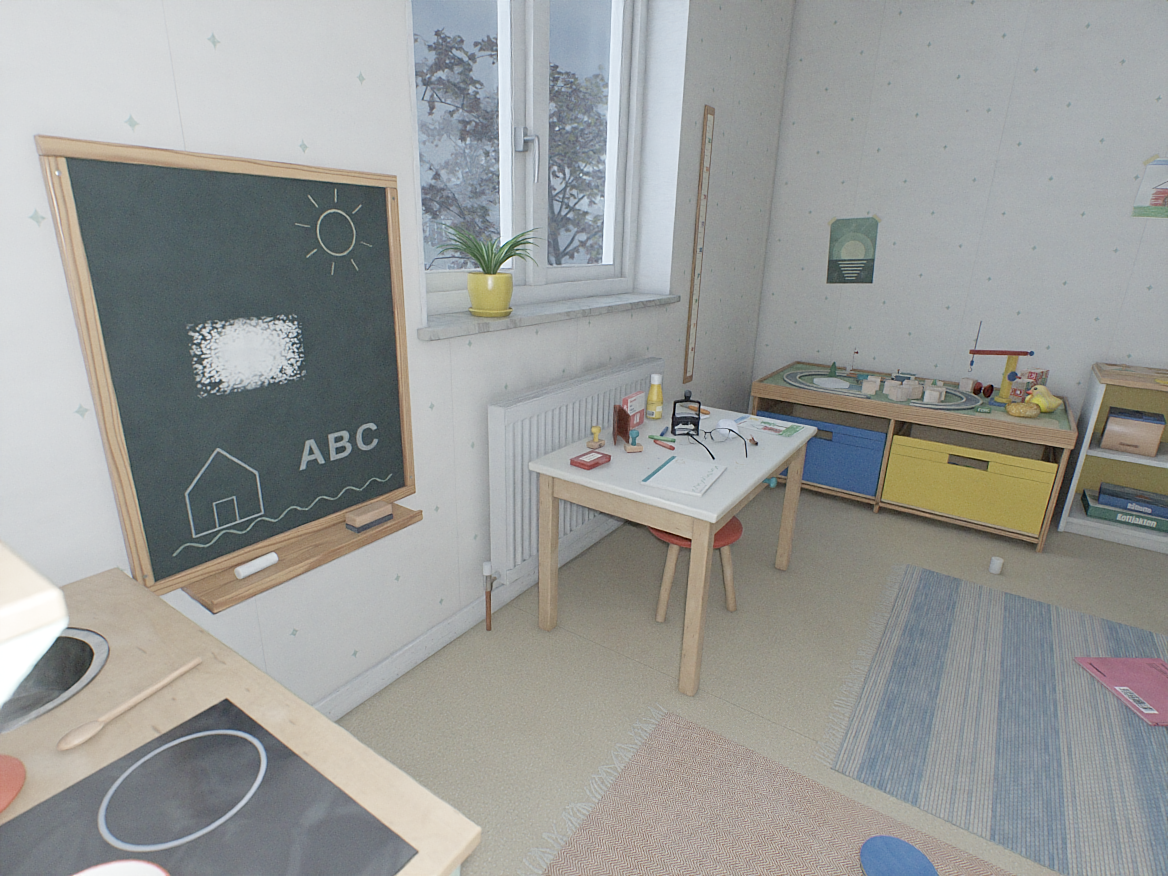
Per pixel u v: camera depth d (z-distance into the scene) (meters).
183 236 0.955
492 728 1.394
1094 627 1.827
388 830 0.540
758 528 2.397
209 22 0.939
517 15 1.690
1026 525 2.279
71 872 0.497
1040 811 1.225
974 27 2.501
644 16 2.132
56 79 0.809
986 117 2.548
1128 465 2.544
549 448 1.751
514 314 1.667
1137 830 1.191
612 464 1.596
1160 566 2.203
